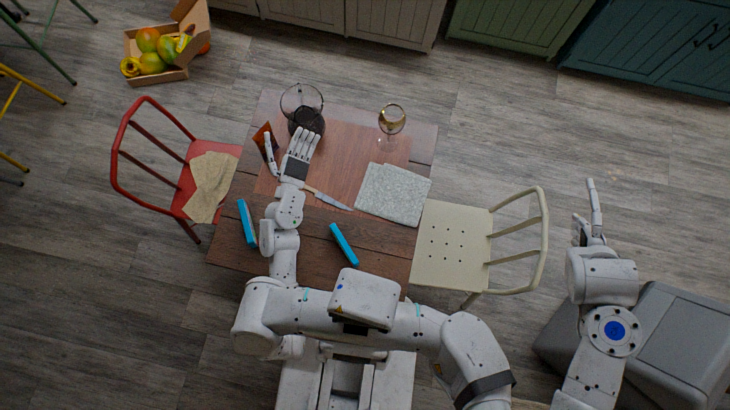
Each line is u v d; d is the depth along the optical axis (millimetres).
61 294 2083
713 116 2446
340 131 1536
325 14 2341
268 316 916
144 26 2499
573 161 2346
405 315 908
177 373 2002
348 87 2429
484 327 882
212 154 1801
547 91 2458
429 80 2455
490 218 1773
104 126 2324
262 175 1484
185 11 2344
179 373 2003
